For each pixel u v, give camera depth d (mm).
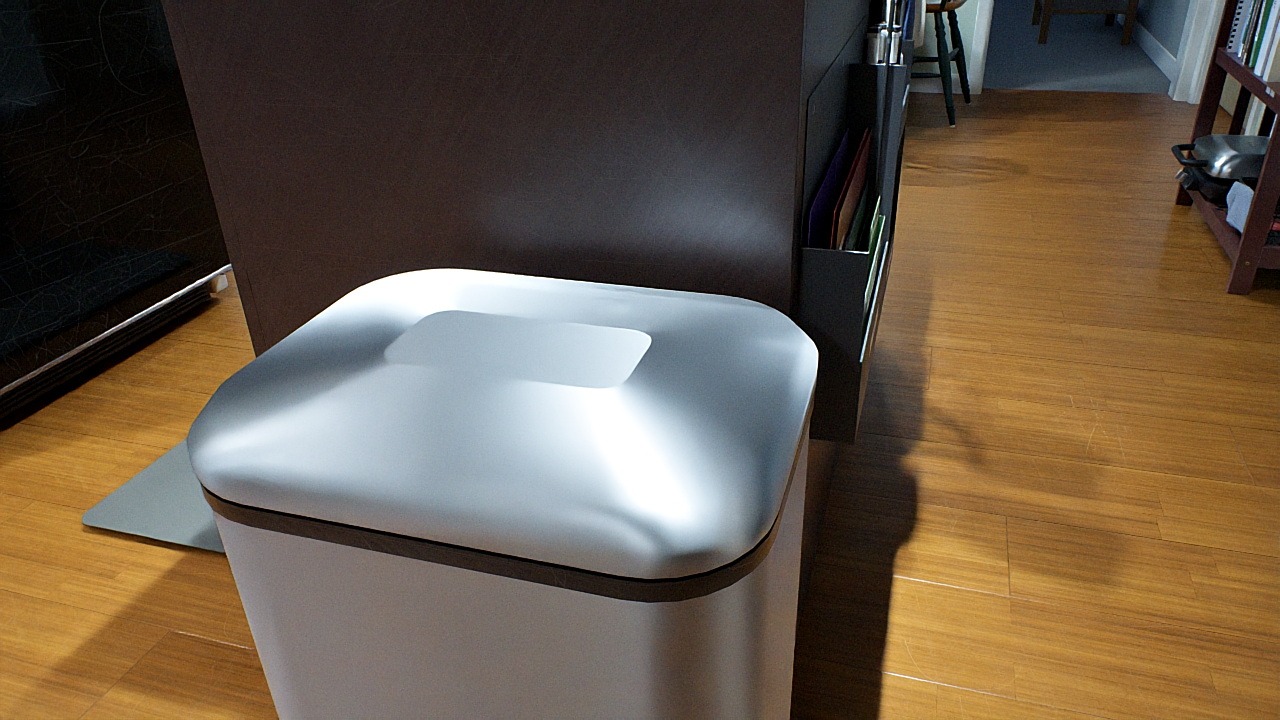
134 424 1817
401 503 533
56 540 1502
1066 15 6057
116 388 1949
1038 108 3865
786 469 560
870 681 1195
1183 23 4187
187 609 1350
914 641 1254
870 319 931
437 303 716
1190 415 1735
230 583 1398
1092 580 1349
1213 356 1934
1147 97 3978
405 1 779
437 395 591
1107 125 3591
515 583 537
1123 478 1566
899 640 1256
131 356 2079
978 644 1246
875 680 1196
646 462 525
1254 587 1327
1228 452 1625
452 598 560
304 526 567
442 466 535
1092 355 1953
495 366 621
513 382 601
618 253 829
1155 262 2384
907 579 1362
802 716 1149
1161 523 1459
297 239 932
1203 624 1267
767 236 779
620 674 547
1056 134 3498
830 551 1422
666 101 751
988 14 3970
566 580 521
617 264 835
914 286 2294
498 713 600
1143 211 2723
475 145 822
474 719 611
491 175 831
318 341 670
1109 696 1163
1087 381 1857
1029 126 3613
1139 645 1236
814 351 680
